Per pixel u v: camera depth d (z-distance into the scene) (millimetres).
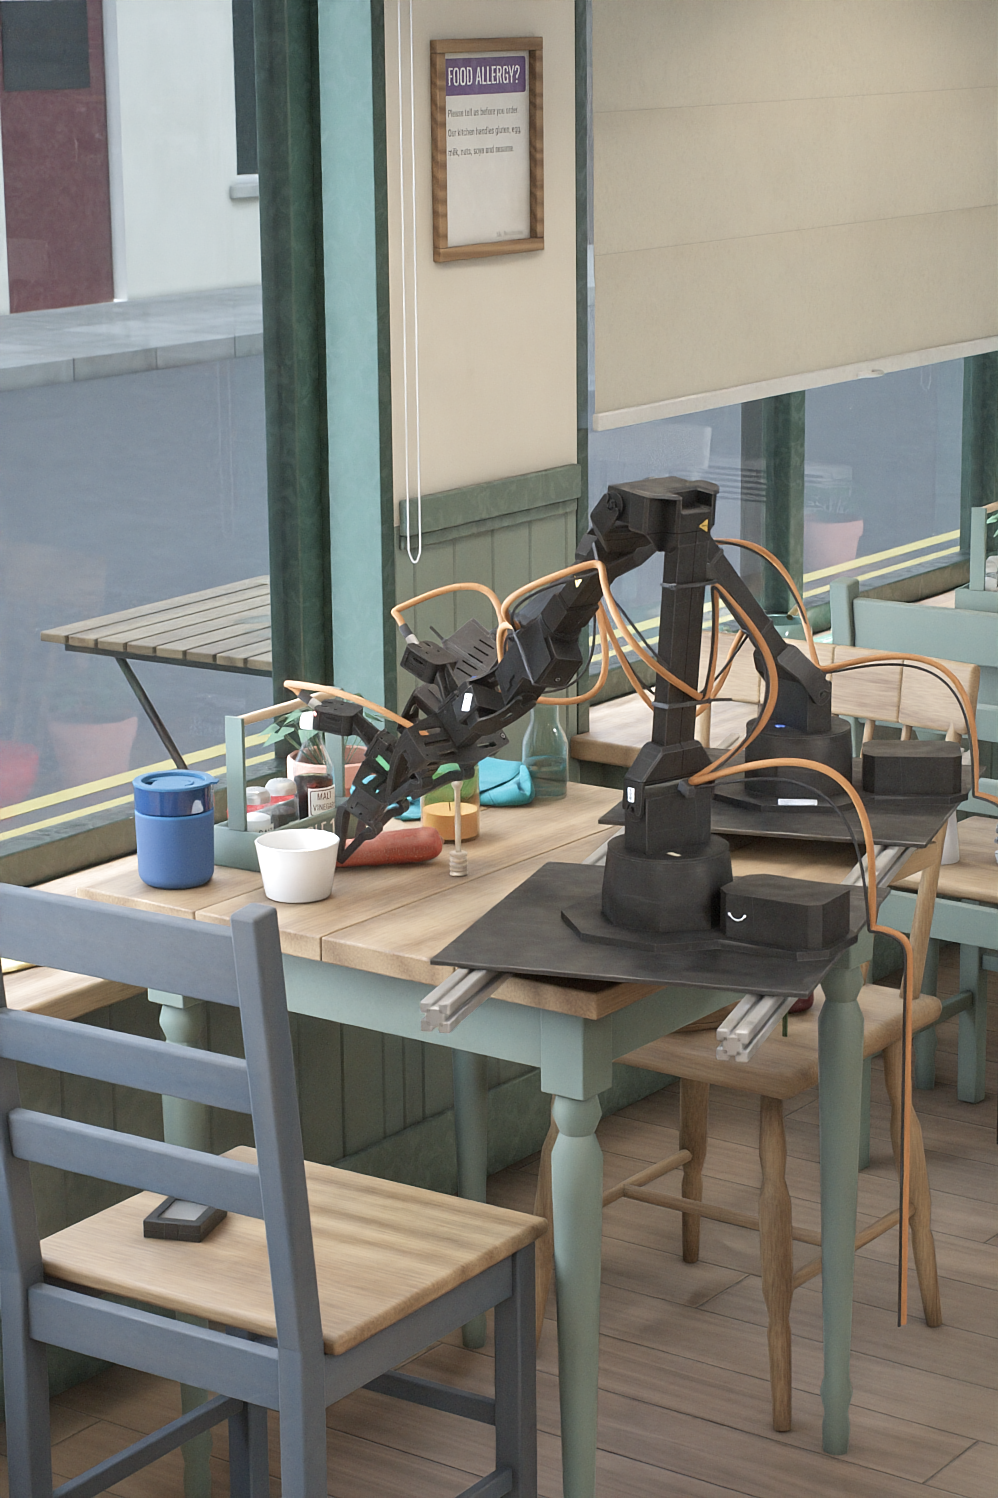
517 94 4478
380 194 4257
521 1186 4698
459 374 4451
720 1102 5044
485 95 4418
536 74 4487
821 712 3716
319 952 3346
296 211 4279
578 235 4641
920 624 4454
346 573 4399
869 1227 4056
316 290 4336
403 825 3785
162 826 3494
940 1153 4815
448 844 3698
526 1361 3371
